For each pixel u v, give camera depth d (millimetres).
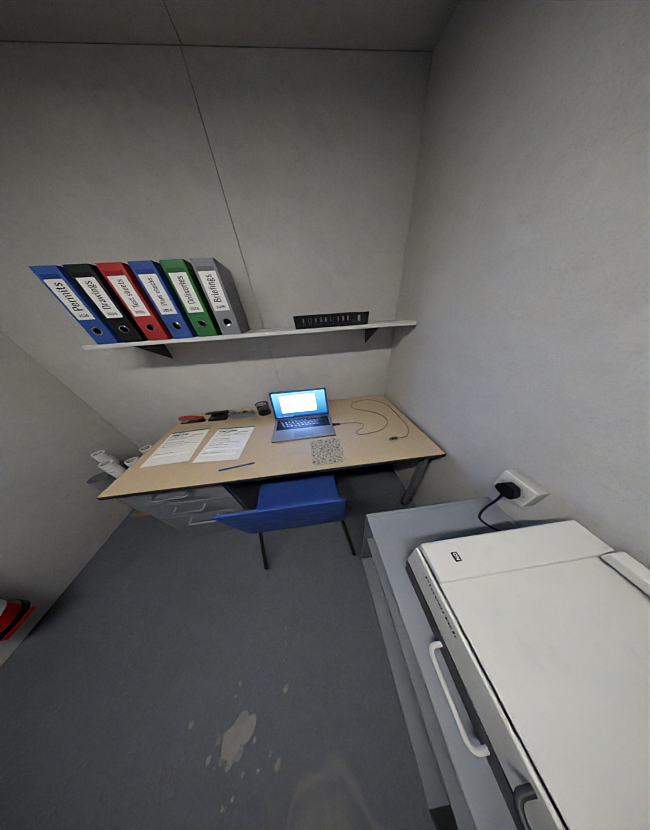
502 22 406
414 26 516
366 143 664
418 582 403
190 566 996
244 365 1134
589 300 355
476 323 587
